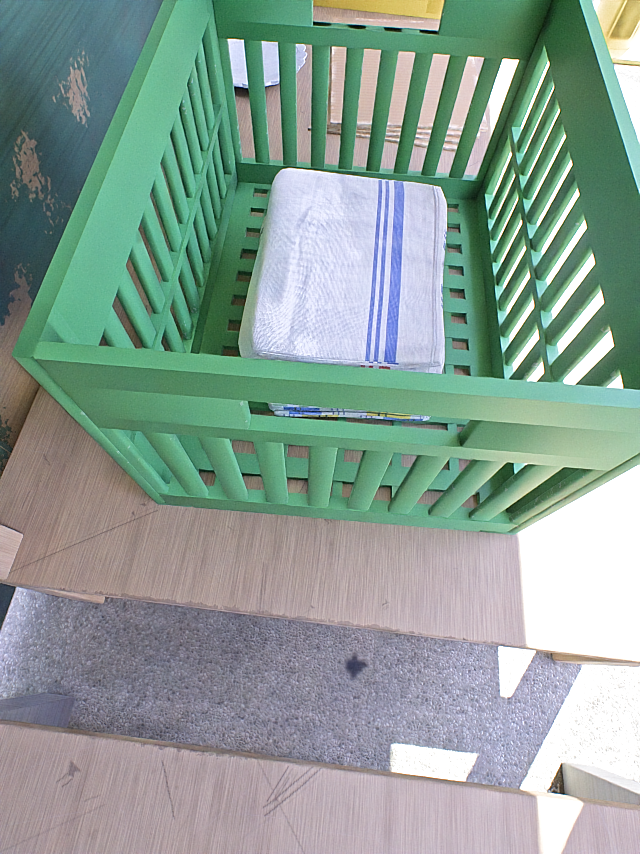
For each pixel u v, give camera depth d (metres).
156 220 0.329
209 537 0.388
